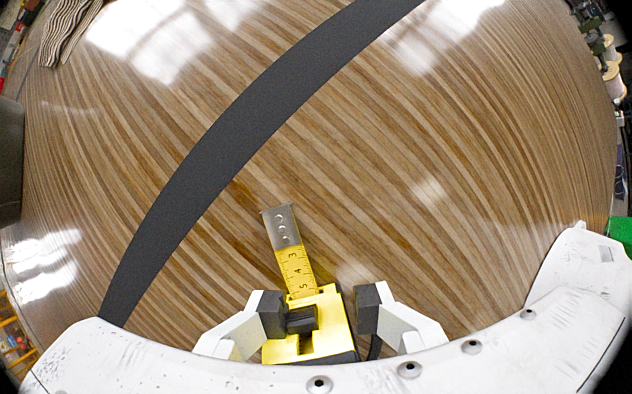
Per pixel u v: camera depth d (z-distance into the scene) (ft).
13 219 0.372
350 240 0.390
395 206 0.386
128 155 0.393
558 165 0.367
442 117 0.375
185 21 0.374
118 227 0.402
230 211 0.392
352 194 0.386
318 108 0.380
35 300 0.459
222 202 0.392
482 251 0.386
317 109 0.380
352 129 0.381
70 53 0.379
